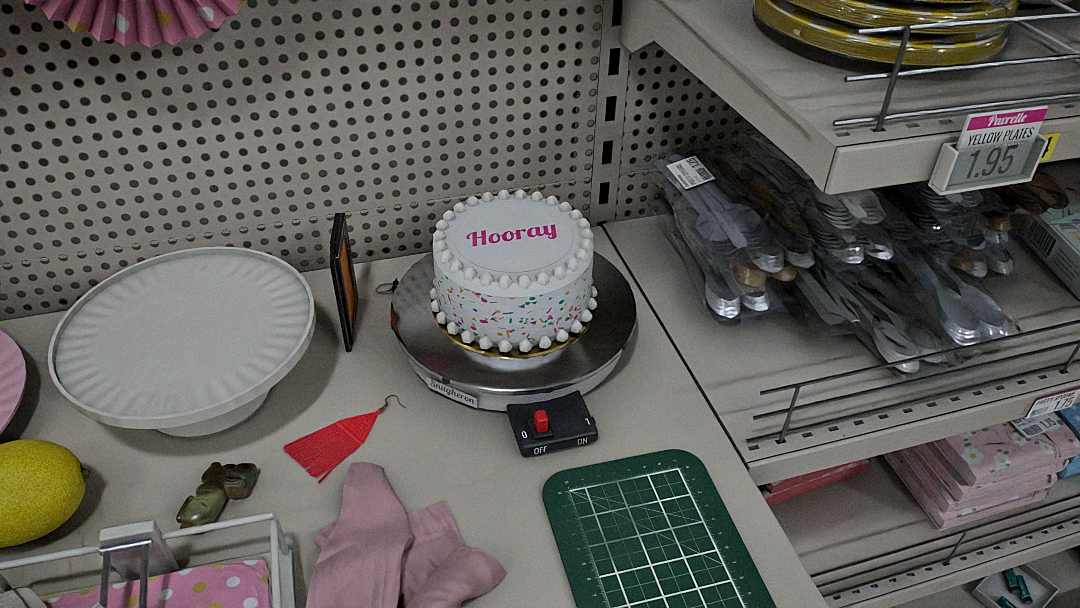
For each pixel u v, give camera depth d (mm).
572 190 864
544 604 555
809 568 938
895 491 1023
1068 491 1023
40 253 737
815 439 671
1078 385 725
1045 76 552
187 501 588
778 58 560
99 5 570
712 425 681
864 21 516
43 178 694
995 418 717
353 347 746
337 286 689
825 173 481
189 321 662
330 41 693
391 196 807
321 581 551
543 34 745
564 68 771
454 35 721
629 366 733
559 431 653
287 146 742
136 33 591
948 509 955
